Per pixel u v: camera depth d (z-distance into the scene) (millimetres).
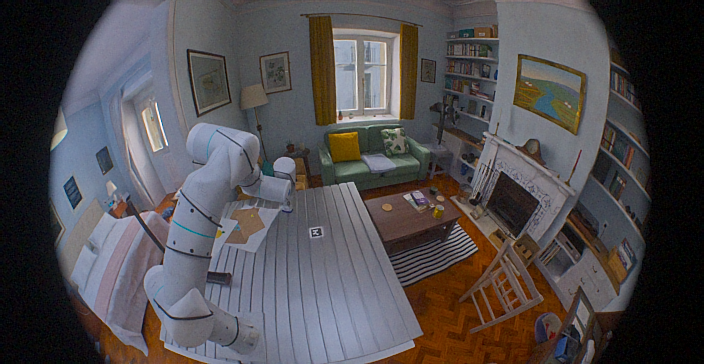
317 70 1974
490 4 948
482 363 608
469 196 2101
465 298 1084
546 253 1029
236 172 306
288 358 384
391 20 1795
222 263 688
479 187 2135
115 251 634
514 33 820
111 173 1144
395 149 2453
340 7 1568
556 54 461
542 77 778
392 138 2428
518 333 671
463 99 2459
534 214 1216
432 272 1436
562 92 607
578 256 561
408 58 2129
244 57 1658
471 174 2670
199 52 768
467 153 2580
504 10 726
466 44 1728
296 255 766
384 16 1743
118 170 1372
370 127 2476
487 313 972
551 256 969
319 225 927
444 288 1289
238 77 1740
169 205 2309
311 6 1477
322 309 558
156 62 410
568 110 610
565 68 438
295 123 2426
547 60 607
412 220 1466
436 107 2390
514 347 581
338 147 2292
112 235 782
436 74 2443
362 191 2555
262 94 1814
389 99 2891
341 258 755
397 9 1680
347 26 1760
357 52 2291
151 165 2138
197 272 216
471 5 1236
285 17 1491
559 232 900
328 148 2460
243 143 303
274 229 899
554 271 897
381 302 576
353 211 1010
